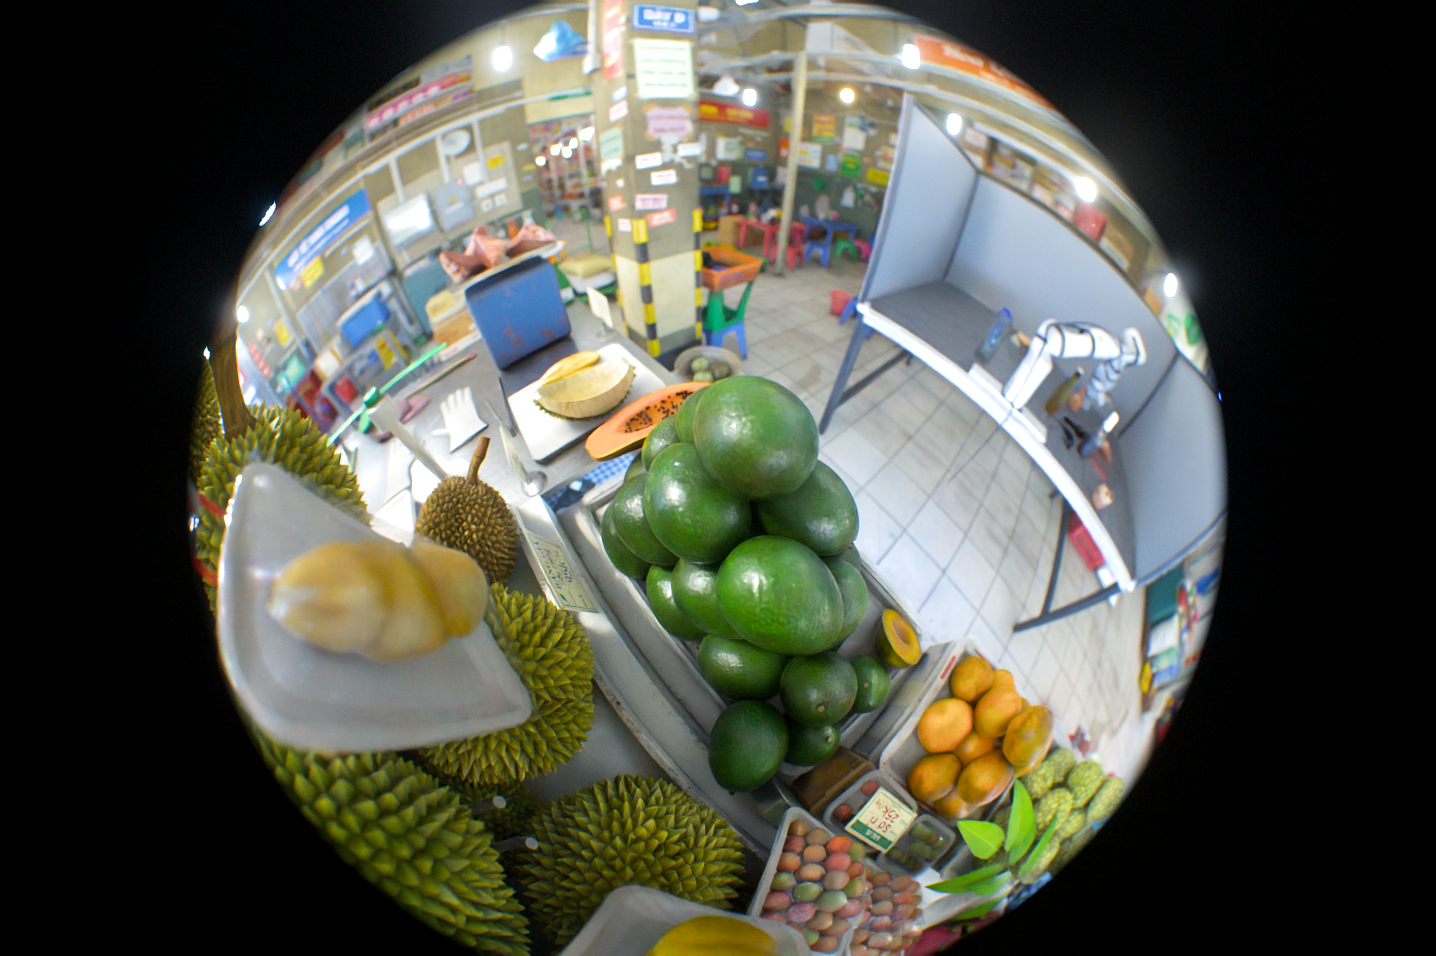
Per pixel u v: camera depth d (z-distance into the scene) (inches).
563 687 8.46
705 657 14.83
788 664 13.37
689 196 35.57
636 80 14.41
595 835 4.96
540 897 2.24
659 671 17.06
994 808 5.95
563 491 37.36
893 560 49.47
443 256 15.57
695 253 45.30
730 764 10.11
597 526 20.96
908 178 21.51
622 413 21.29
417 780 2.81
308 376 55.13
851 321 91.45
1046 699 29.65
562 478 20.61
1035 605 41.62
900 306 39.47
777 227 106.66
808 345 81.45
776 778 12.28
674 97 18.97
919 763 9.98
